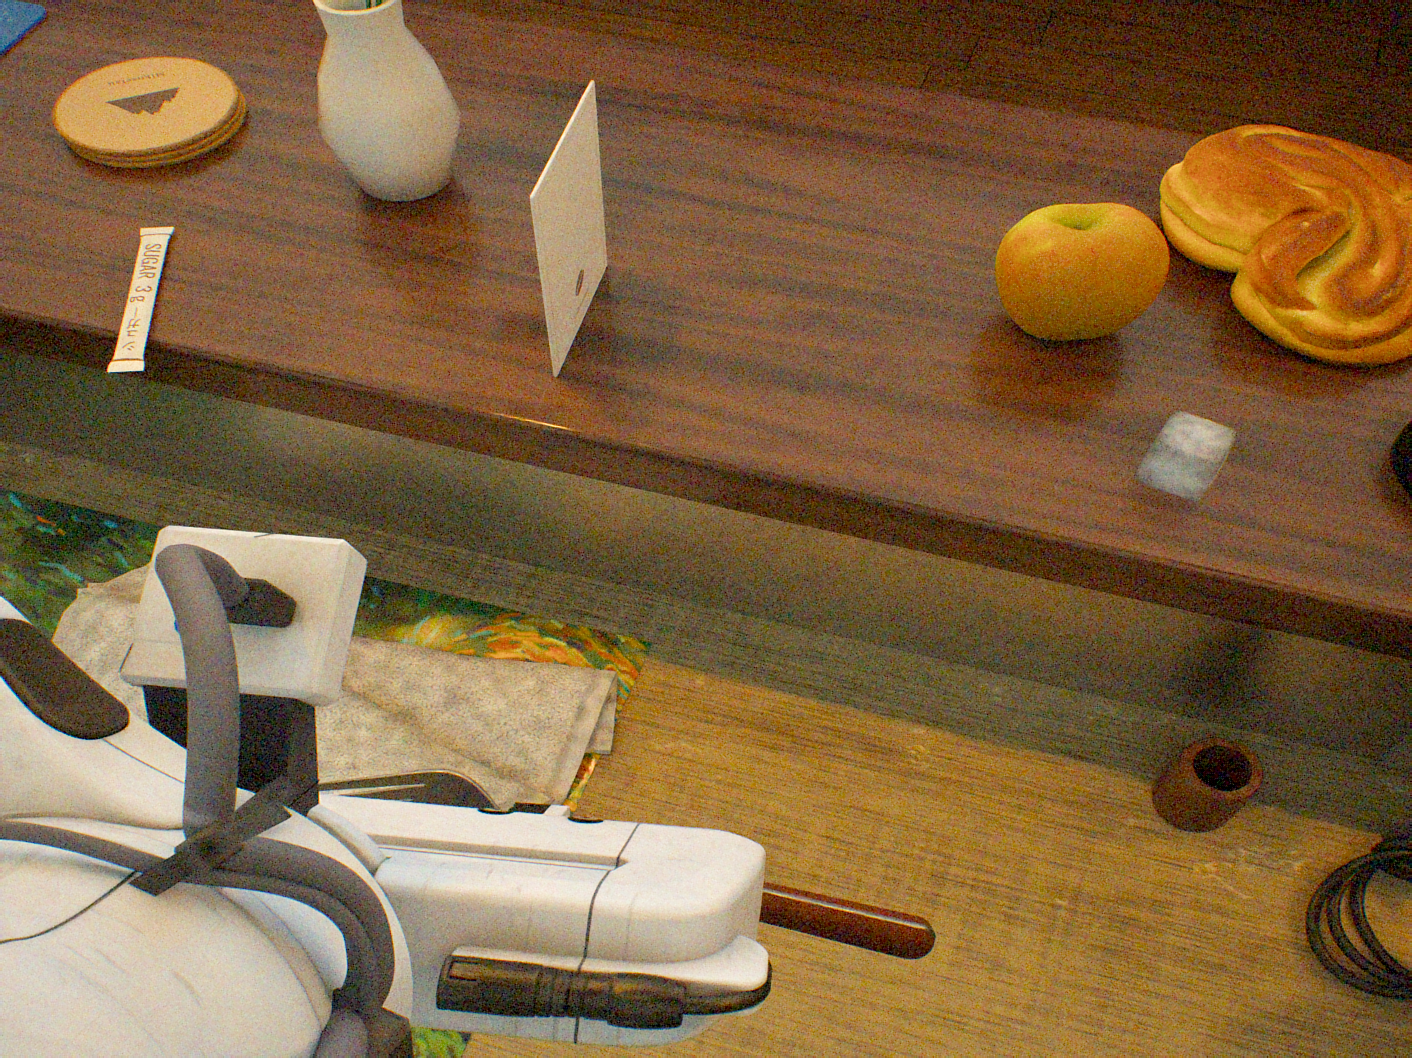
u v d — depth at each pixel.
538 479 0.673
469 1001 0.263
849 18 2.497
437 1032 0.606
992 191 0.707
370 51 0.624
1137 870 0.651
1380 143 2.287
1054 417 0.617
